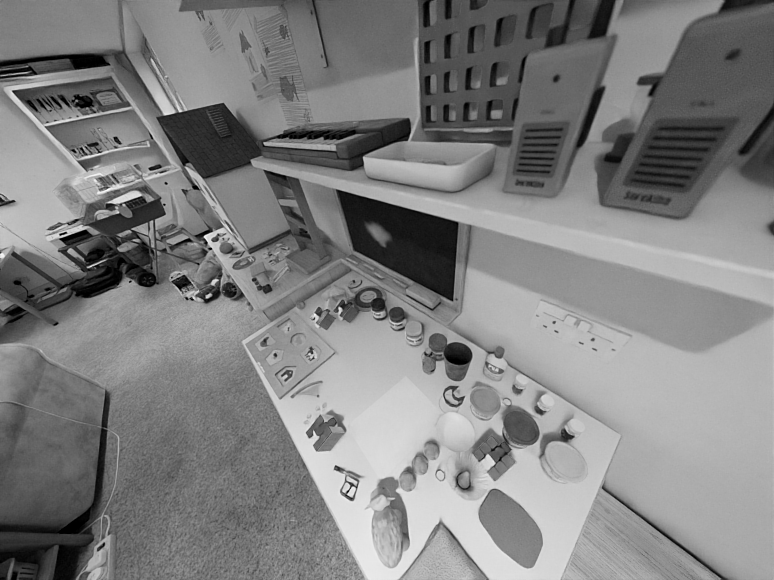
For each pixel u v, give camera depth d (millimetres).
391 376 699
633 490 603
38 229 2972
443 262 649
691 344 356
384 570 428
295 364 776
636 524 583
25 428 1133
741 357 323
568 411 558
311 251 1150
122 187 2963
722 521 472
